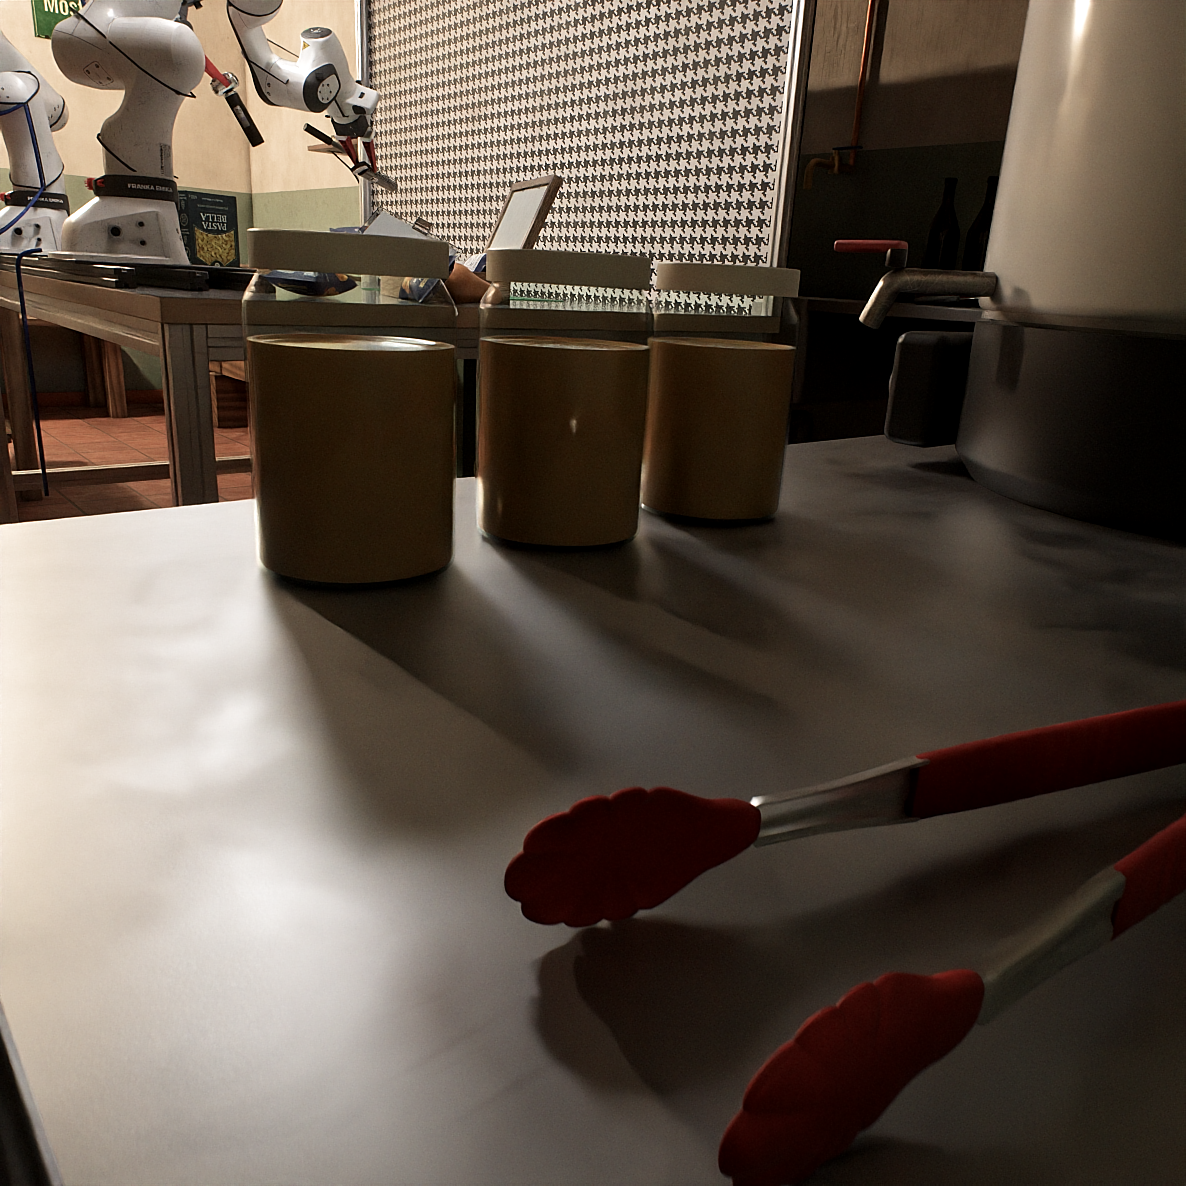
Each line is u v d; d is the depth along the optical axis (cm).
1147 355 52.3
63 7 498.3
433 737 26.4
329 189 507.2
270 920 18.7
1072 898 17.2
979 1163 14.3
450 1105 14.8
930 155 252.0
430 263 36.0
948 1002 14.7
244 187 579.8
